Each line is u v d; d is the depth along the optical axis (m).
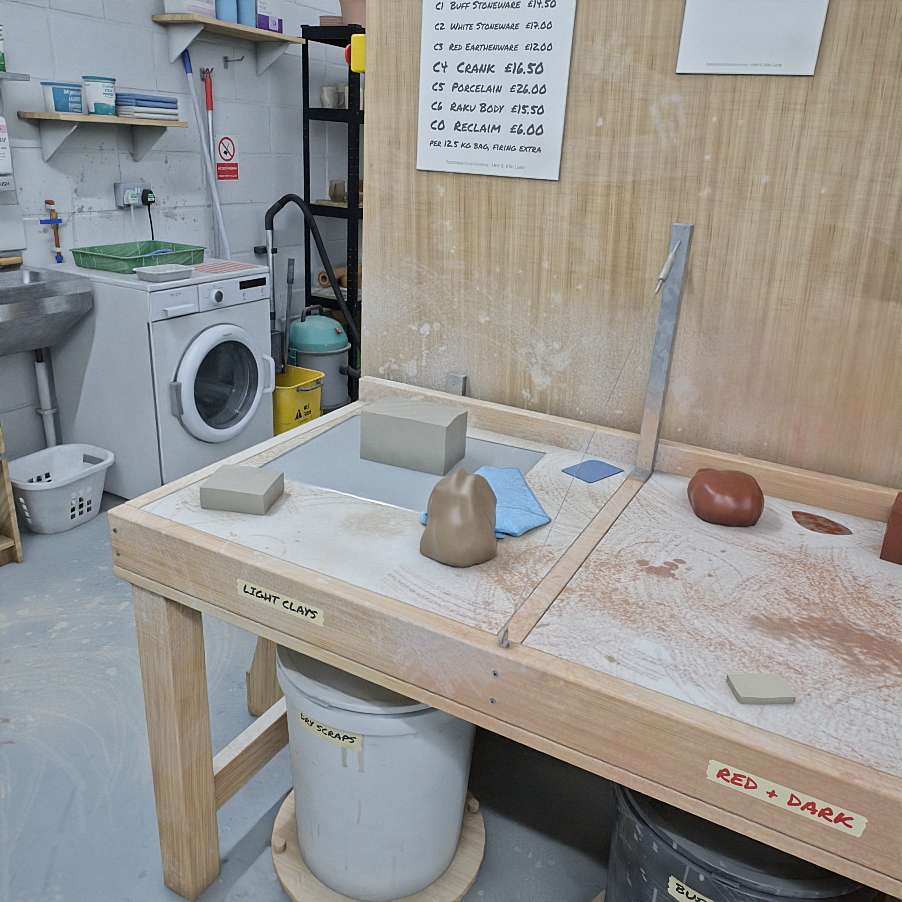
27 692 1.939
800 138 1.217
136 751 1.777
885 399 1.271
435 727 1.216
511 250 1.499
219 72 3.368
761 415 1.371
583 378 1.508
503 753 1.836
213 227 3.496
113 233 3.073
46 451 2.807
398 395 1.663
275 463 1.365
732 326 1.349
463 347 1.612
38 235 2.798
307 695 1.201
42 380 2.885
